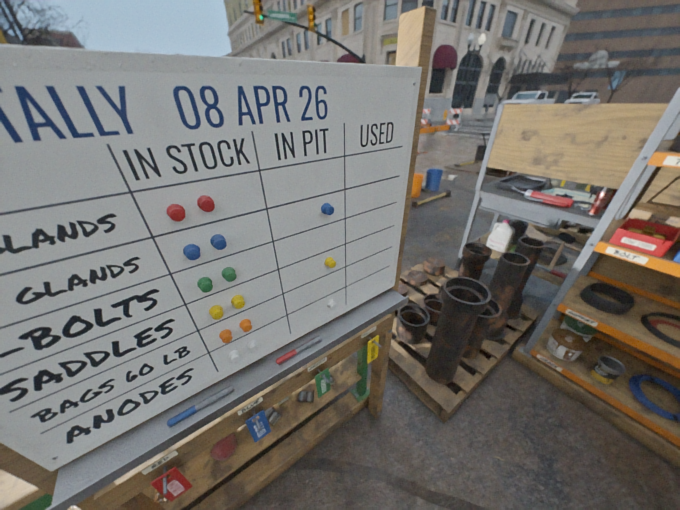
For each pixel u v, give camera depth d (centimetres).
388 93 52.6
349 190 57.8
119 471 46.5
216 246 43.4
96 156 31.6
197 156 37.9
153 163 35.2
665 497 112.8
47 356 37.8
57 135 29.1
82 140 30.4
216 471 101.4
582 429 136.4
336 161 52.4
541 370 160.2
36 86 26.8
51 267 33.7
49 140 28.9
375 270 77.6
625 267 146.1
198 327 50.5
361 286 76.9
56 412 41.9
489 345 169.3
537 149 175.1
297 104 43.0
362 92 49.1
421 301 207.4
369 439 135.1
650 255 107.2
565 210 175.1
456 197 451.3
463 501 113.5
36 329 35.6
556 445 130.5
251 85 38.0
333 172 53.2
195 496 95.1
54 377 39.5
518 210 204.1
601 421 139.4
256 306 56.7
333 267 63.0
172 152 35.9
